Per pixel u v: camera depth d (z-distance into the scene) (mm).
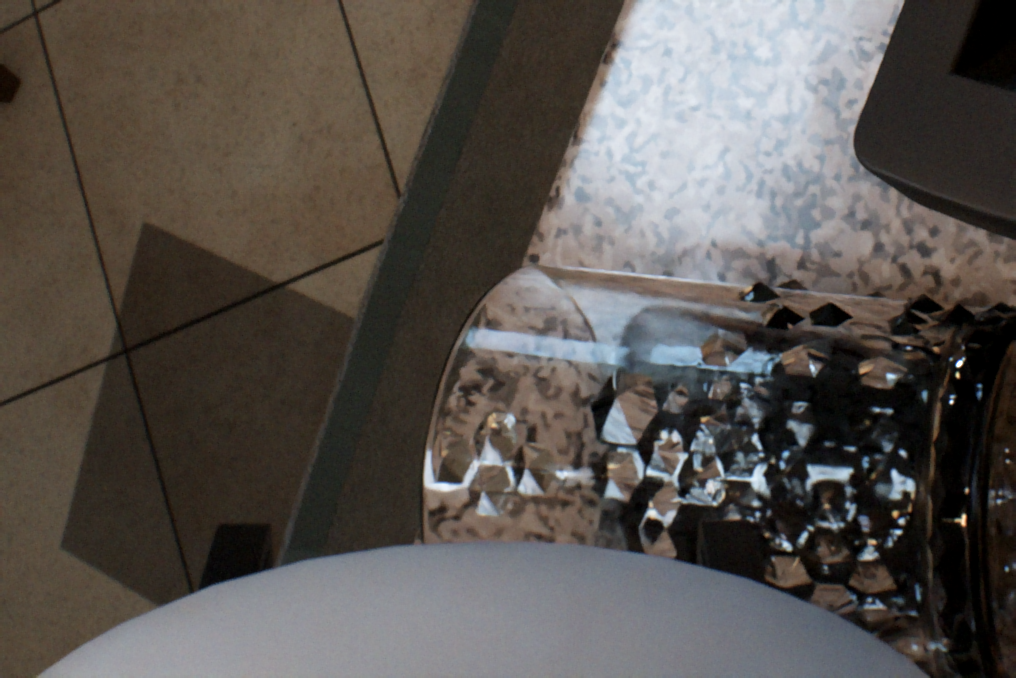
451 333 1466
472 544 113
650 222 390
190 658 101
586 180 397
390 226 1498
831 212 372
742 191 381
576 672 98
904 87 304
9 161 1697
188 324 1593
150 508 1599
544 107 1439
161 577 1590
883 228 367
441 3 1492
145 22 1632
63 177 1666
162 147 1615
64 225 1662
